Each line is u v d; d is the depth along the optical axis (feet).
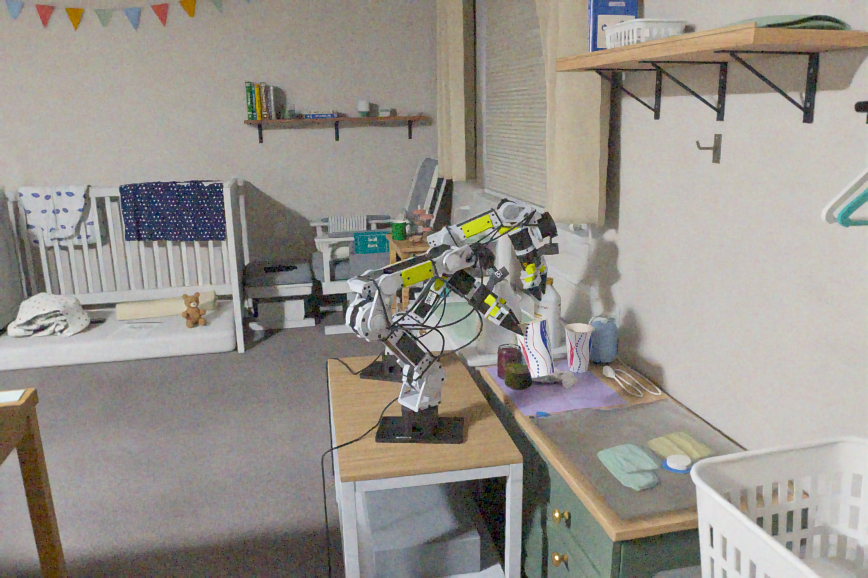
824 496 3.499
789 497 4.546
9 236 13.449
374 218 15.030
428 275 5.203
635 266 6.837
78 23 13.266
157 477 8.318
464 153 11.541
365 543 6.181
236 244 13.178
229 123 14.371
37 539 4.845
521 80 9.977
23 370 11.922
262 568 6.615
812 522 3.502
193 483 8.176
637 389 6.346
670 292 6.239
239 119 14.395
